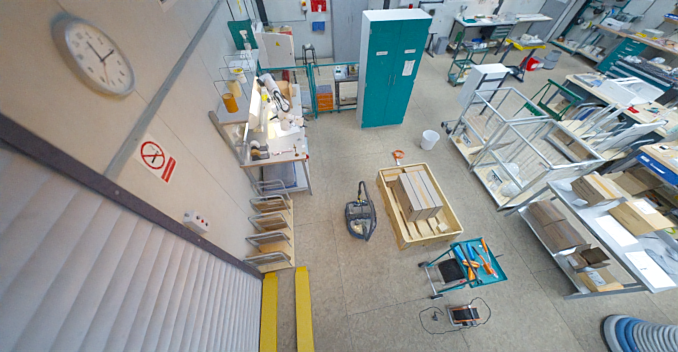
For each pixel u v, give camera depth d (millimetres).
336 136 4044
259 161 2431
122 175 971
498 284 2488
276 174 3034
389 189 3129
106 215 829
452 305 2349
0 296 538
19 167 609
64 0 837
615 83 3377
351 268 2574
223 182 1950
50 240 653
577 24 6450
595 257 2353
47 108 732
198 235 1350
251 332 1958
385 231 2874
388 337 2166
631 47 5138
